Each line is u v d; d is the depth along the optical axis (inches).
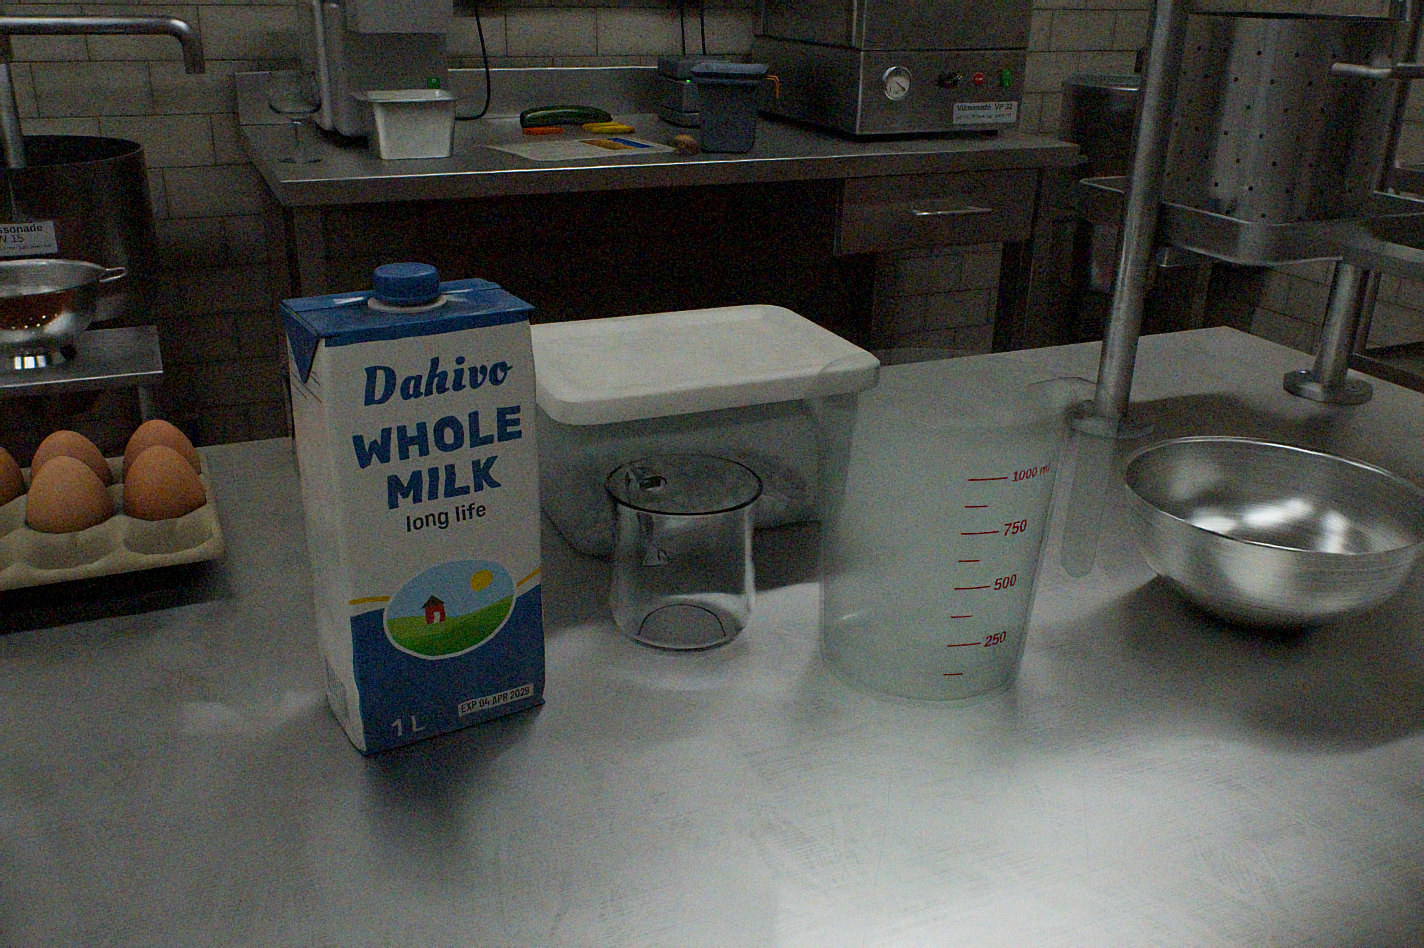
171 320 102.45
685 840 20.07
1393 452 36.87
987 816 20.79
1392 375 92.83
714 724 23.11
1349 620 27.30
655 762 21.99
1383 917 18.76
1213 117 35.40
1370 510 28.10
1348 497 28.58
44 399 83.64
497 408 20.96
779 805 20.94
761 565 29.18
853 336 129.26
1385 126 35.29
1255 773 22.05
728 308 34.40
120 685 23.91
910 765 22.06
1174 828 20.60
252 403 107.39
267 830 20.08
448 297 21.17
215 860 19.40
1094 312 139.11
